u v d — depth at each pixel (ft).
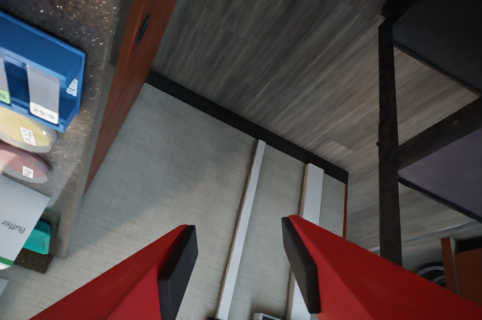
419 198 6.352
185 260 0.224
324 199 5.618
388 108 2.580
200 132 5.064
